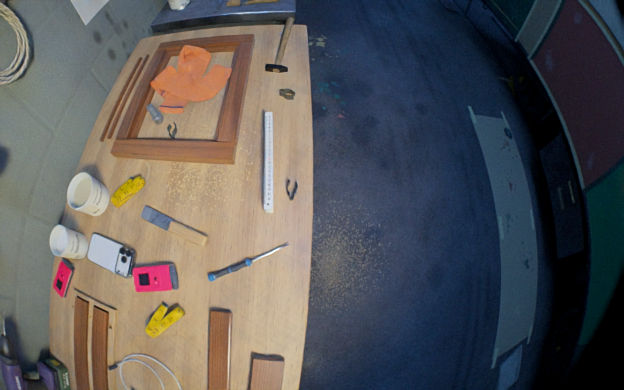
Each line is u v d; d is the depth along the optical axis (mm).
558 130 1199
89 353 317
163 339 364
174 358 342
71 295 404
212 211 500
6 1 252
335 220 1293
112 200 505
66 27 495
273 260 440
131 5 791
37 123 447
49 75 470
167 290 405
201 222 490
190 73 708
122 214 511
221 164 553
